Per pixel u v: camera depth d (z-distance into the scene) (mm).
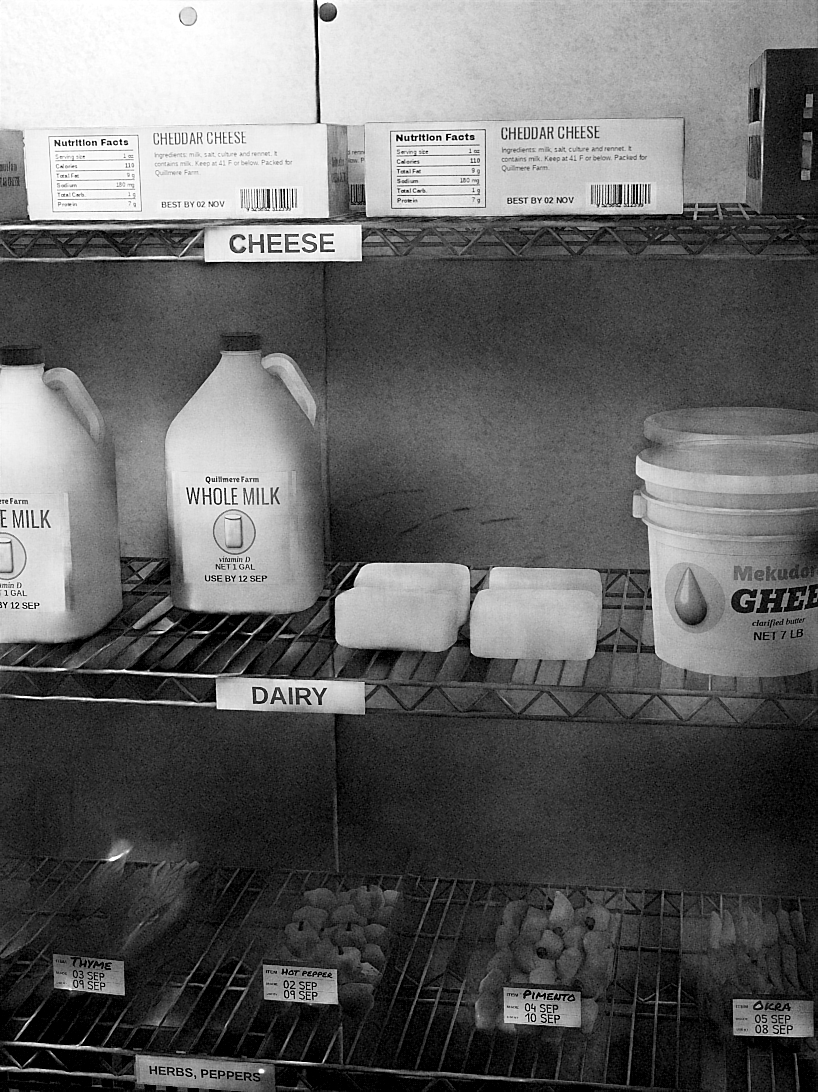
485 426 2005
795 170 1507
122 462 2087
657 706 2044
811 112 1567
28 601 1706
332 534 2063
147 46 1974
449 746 2097
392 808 2127
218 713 2137
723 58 1876
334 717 2124
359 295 1996
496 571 1764
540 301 1964
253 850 2169
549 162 1584
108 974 1771
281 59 1953
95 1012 2255
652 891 2071
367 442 2032
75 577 1708
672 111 1896
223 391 1798
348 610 1671
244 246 1519
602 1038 2147
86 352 2064
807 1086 2117
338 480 2048
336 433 2036
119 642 2138
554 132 1578
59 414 1710
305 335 2017
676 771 2058
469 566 2022
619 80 1898
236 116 1975
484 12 1906
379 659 2088
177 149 1616
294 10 1939
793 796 2041
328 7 1930
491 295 1972
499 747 2087
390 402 2017
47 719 2176
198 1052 2244
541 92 1914
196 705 1624
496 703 2076
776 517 1538
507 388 1992
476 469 2018
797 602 1567
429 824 2123
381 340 2003
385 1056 2201
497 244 1712
